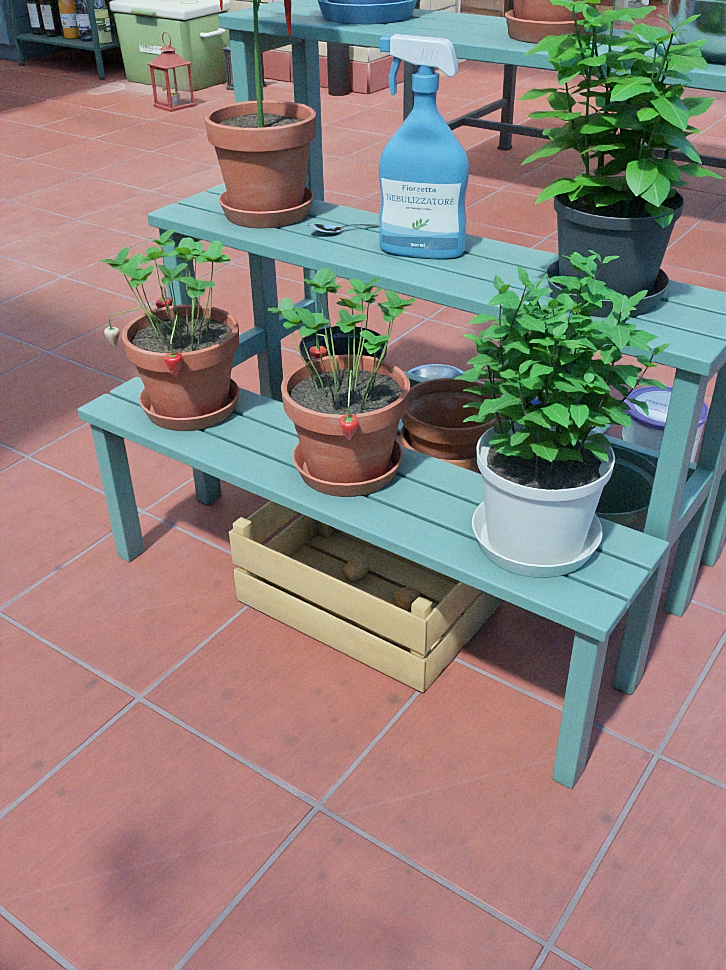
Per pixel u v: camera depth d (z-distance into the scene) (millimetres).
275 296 1750
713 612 1537
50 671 1454
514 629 1512
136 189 3296
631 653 1355
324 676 1437
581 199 1180
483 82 4480
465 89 4376
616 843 1199
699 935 1100
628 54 993
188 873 1175
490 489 1124
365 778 1285
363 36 1342
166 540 1710
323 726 1359
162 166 3503
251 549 1477
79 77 4696
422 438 1611
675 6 1130
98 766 1308
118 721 1372
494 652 1472
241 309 2493
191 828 1226
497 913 1127
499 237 2877
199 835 1218
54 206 3167
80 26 4666
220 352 1374
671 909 1126
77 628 1530
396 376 1303
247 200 1406
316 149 1707
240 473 1344
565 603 1116
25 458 1937
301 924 1119
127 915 1131
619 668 1382
